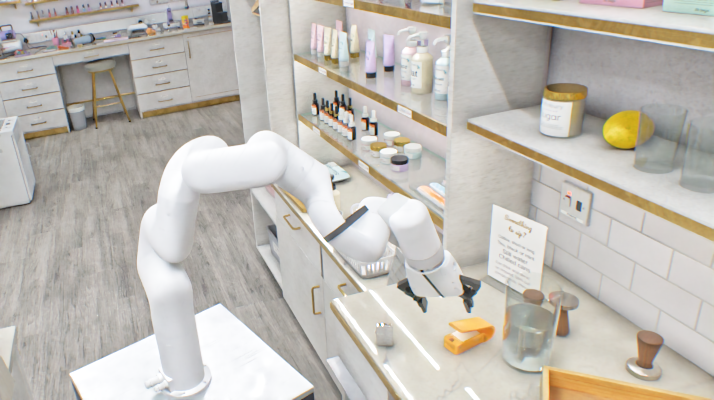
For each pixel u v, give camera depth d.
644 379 1.154
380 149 1.986
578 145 1.173
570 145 1.178
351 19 2.398
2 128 4.497
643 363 1.161
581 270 1.426
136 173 4.980
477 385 1.197
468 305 1.195
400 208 1.092
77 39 6.096
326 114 2.376
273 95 2.518
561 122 1.200
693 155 1.069
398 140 2.019
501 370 1.226
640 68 1.175
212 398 1.284
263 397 1.268
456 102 1.392
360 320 1.434
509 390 1.175
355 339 1.393
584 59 1.306
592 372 1.191
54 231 4.143
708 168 1.016
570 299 1.272
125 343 2.883
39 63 5.989
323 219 1.090
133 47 6.142
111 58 6.624
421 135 2.039
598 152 1.131
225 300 3.111
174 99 6.452
